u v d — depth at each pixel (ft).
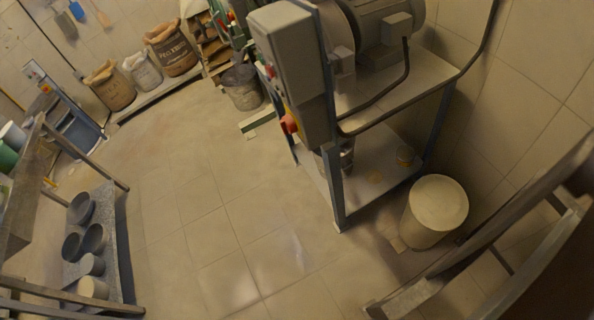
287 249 4.021
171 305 3.767
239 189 4.886
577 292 0.437
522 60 1.726
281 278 3.761
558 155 1.750
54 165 7.019
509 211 0.990
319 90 1.487
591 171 0.522
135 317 3.706
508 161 2.427
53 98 5.432
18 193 2.317
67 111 5.889
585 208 1.594
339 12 1.906
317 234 4.067
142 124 6.950
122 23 6.253
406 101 2.249
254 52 7.033
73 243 4.147
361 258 3.690
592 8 0.957
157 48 6.392
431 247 3.521
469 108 2.678
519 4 1.469
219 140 5.771
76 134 6.299
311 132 1.760
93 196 4.785
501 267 3.033
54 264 4.685
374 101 2.248
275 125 5.665
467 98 2.632
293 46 1.190
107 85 6.278
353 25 2.105
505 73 1.973
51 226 5.454
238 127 5.885
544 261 1.306
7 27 4.270
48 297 2.145
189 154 5.736
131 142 6.583
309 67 1.329
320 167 3.823
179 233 4.578
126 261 4.418
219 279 3.922
